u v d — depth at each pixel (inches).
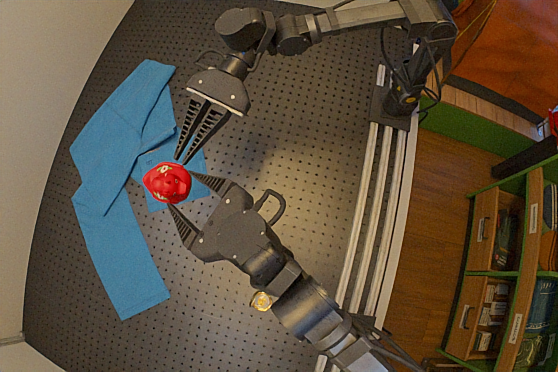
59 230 31.44
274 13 38.43
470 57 45.83
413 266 59.19
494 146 61.63
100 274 30.32
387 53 37.02
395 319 56.70
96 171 32.52
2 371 17.93
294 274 12.20
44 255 30.62
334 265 31.03
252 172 33.21
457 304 53.23
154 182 18.21
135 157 32.40
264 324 29.61
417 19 17.10
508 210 55.06
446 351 49.91
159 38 37.63
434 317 56.56
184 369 28.20
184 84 35.74
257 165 33.39
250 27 17.37
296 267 12.25
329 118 34.69
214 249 16.03
